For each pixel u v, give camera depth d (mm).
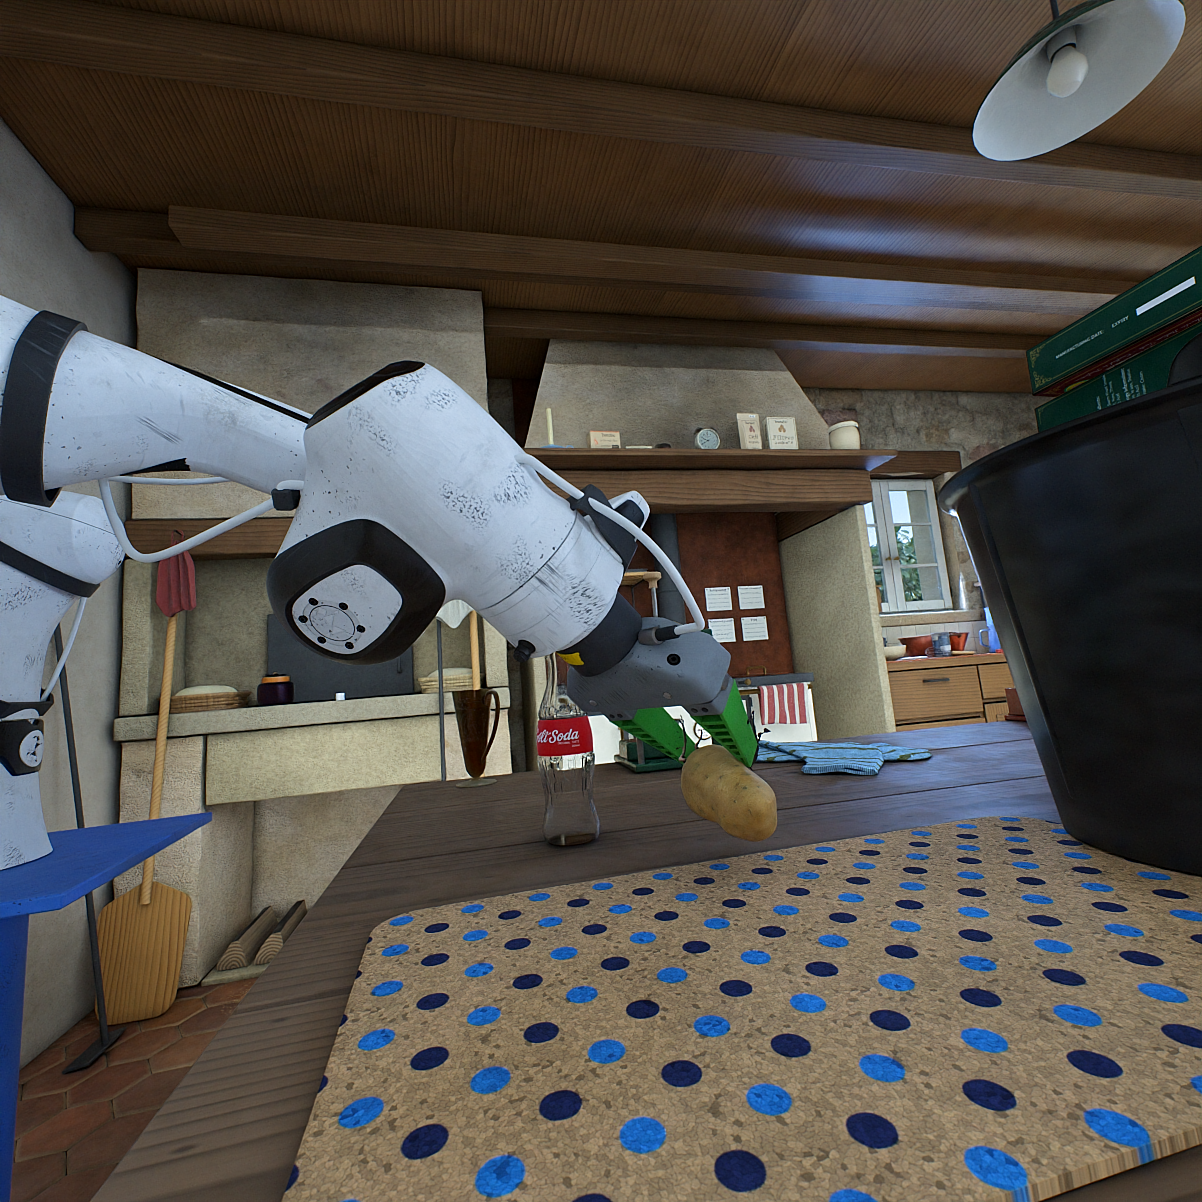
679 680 357
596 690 409
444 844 551
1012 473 401
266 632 2427
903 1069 199
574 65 1660
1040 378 453
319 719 2134
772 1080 198
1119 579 351
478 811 687
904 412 3813
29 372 300
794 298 2604
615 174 2022
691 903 352
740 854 451
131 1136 1305
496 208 2125
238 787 2087
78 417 328
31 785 616
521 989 269
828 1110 183
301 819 2572
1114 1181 159
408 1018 253
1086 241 2560
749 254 2297
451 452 296
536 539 323
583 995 259
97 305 2088
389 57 1575
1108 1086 185
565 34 1580
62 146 1790
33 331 308
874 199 2225
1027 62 1133
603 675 389
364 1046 235
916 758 795
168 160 1855
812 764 777
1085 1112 176
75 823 1842
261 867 2518
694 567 3342
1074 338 428
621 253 2184
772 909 335
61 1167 1238
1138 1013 220
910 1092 188
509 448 321
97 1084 1501
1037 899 324
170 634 2088
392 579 312
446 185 2014
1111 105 1166
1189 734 334
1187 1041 204
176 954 1849
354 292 2434
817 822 525
